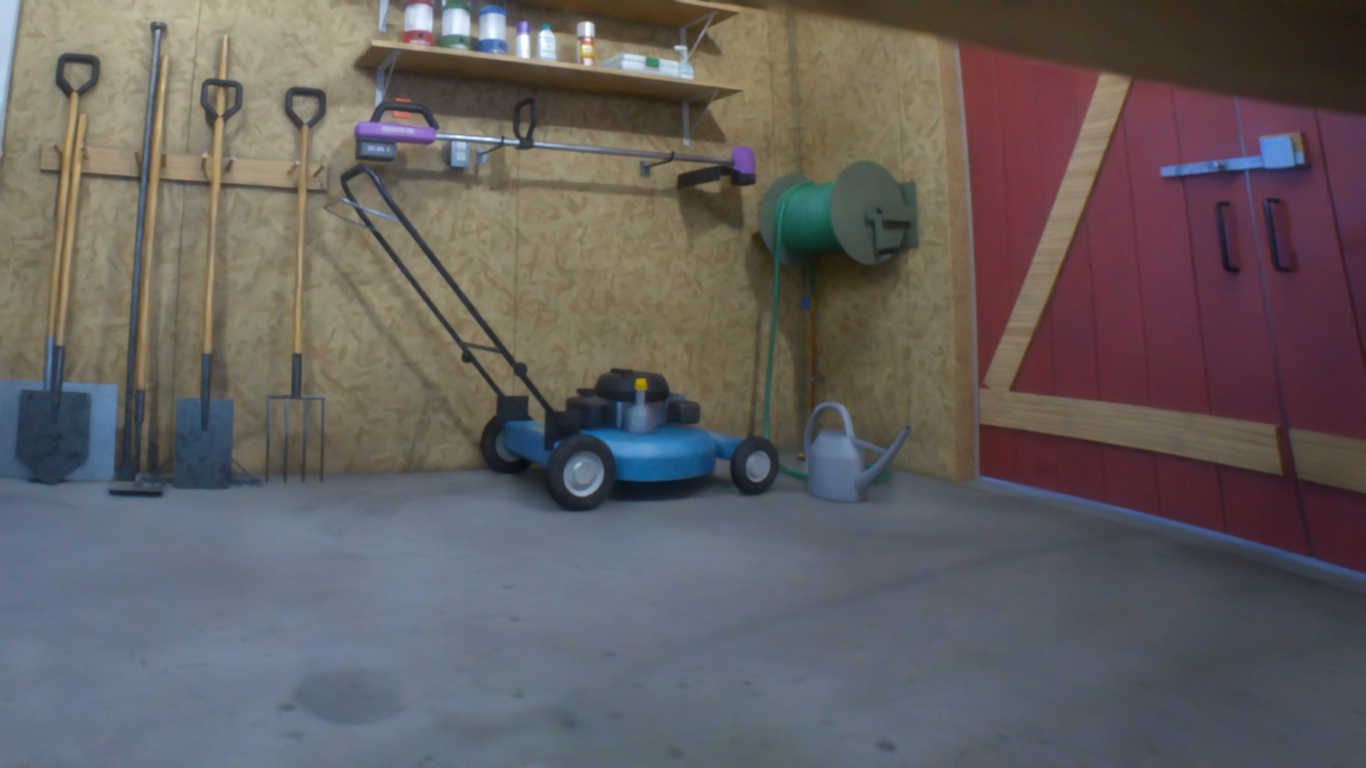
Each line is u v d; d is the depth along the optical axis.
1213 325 2.040
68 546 1.846
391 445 2.939
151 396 2.741
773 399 3.403
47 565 1.701
